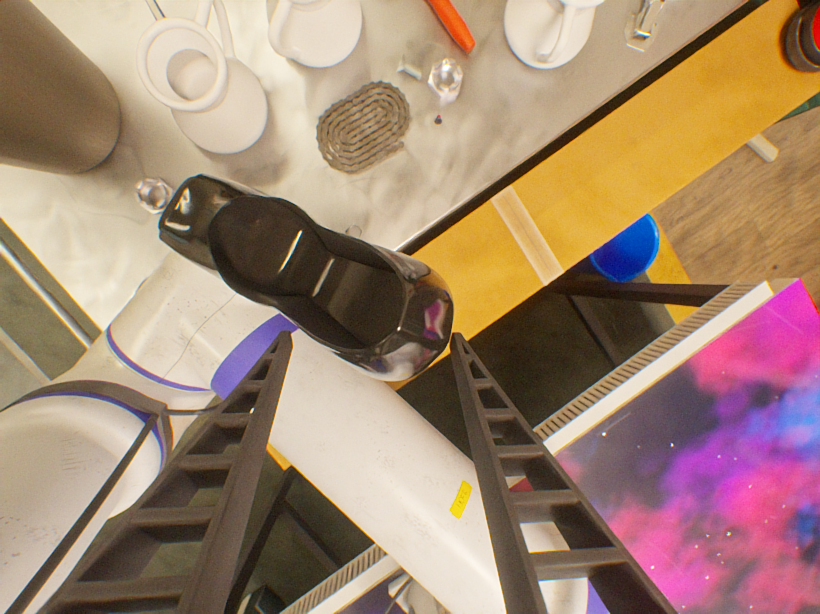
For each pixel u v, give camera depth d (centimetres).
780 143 138.3
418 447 31.0
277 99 43.9
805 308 53.7
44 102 33.2
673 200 138.0
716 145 61.2
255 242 24.1
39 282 47.2
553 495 8.9
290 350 14.1
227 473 9.5
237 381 29.5
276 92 43.8
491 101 45.9
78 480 21.8
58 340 127.0
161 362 30.3
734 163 137.9
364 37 43.7
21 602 14.2
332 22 38.4
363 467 28.8
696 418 54.8
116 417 25.8
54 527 19.3
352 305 17.9
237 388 11.2
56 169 40.5
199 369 30.7
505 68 45.5
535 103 46.4
